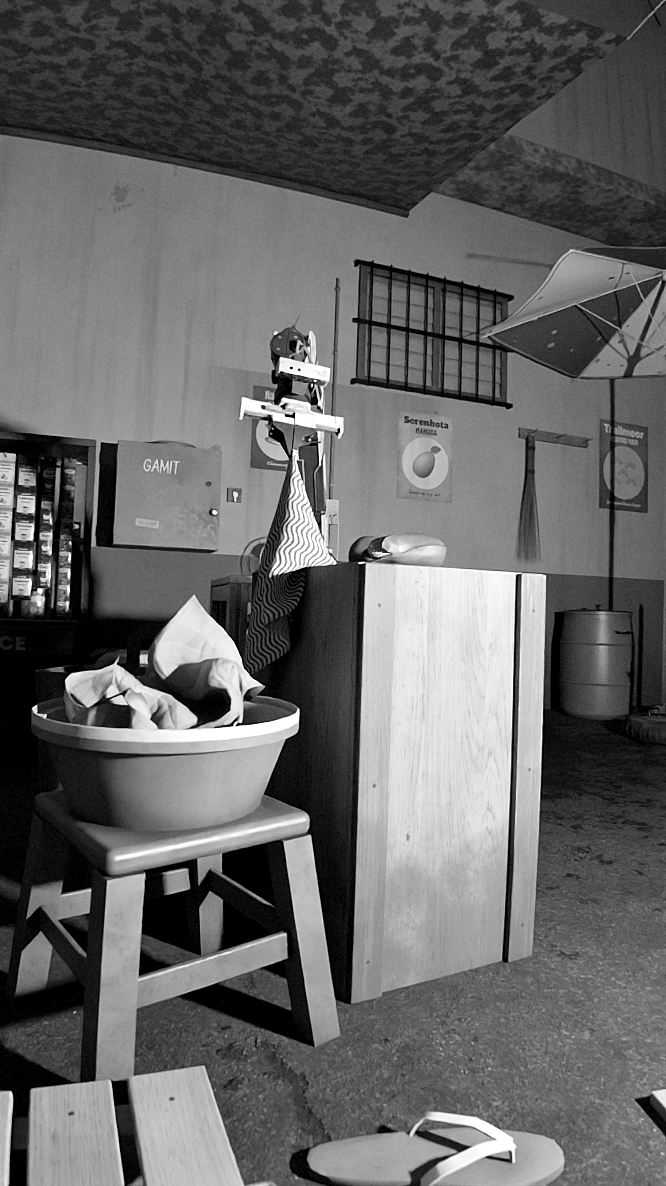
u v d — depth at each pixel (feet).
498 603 3.439
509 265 12.913
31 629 8.690
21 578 8.888
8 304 9.777
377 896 3.052
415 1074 2.497
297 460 4.994
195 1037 2.685
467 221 12.608
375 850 3.051
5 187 9.757
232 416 10.948
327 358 11.547
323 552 3.590
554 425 13.179
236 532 10.928
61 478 9.990
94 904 2.280
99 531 10.193
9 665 8.774
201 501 9.998
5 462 8.852
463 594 3.343
